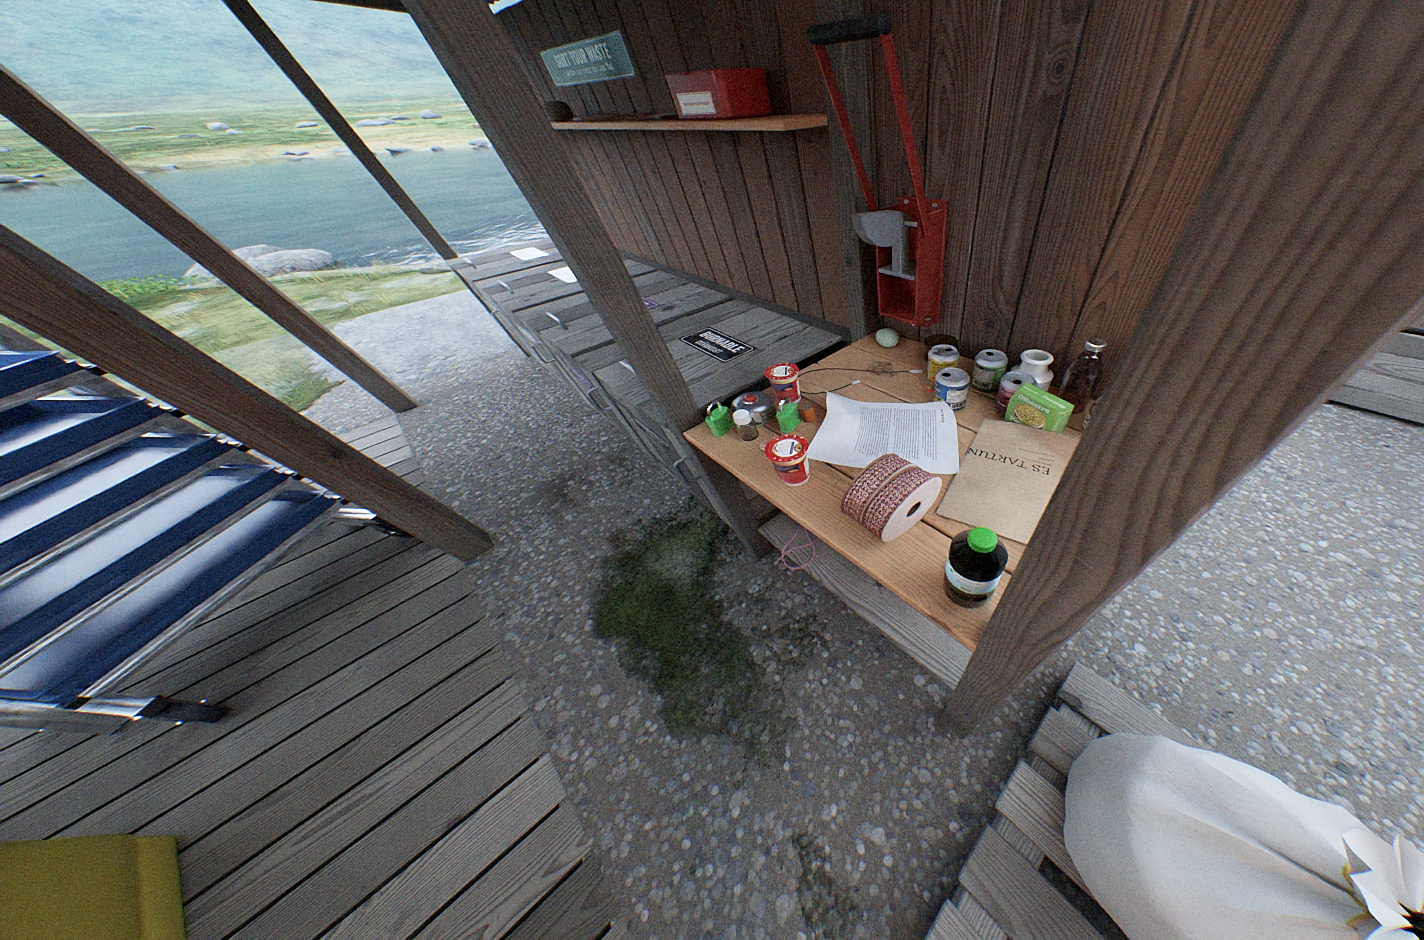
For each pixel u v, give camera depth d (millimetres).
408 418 2224
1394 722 1001
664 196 1622
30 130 1306
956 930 729
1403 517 1447
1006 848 804
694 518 1597
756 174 1211
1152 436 194
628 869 873
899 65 780
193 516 1134
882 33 579
